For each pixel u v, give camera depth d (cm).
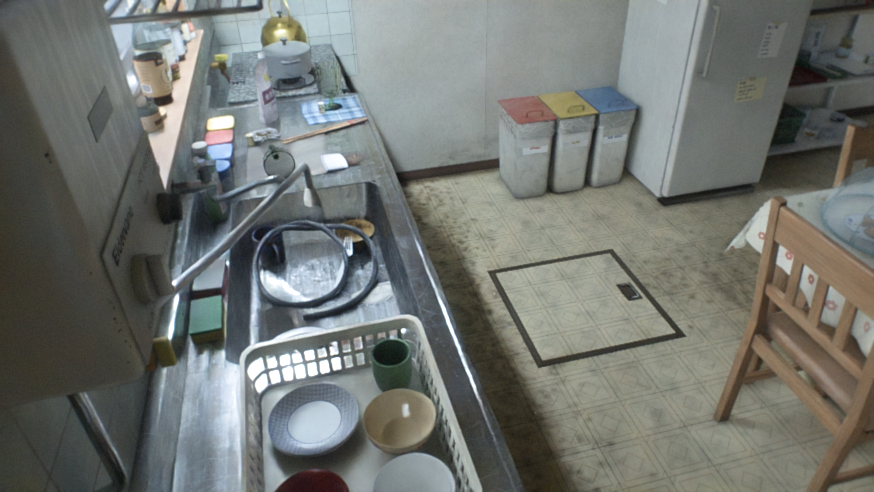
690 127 285.1
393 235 152.1
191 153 170.8
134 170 63.9
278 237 166.8
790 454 189.5
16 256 47.4
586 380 216.2
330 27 283.9
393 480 91.6
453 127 328.1
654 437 195.8
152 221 67.6
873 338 147.3
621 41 325.1
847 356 144.3
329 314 152.6
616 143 314.5
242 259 162.3
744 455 189.6
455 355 117.3
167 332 110.7
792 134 339.2
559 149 308.5
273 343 106.9
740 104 285.0
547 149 305.9
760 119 292.8
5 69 40.6
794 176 332.1
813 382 212.9
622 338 232.9
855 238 162.3
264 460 98.5
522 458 190.6
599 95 318.3
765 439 194.2
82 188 49.4
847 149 189.2
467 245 286.1
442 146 332.6
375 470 96.5
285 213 173.3
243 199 168.3
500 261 275.2
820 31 339.9
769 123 295.5
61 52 49.7
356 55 294.5
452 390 110.1
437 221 303.8
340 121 209.9
